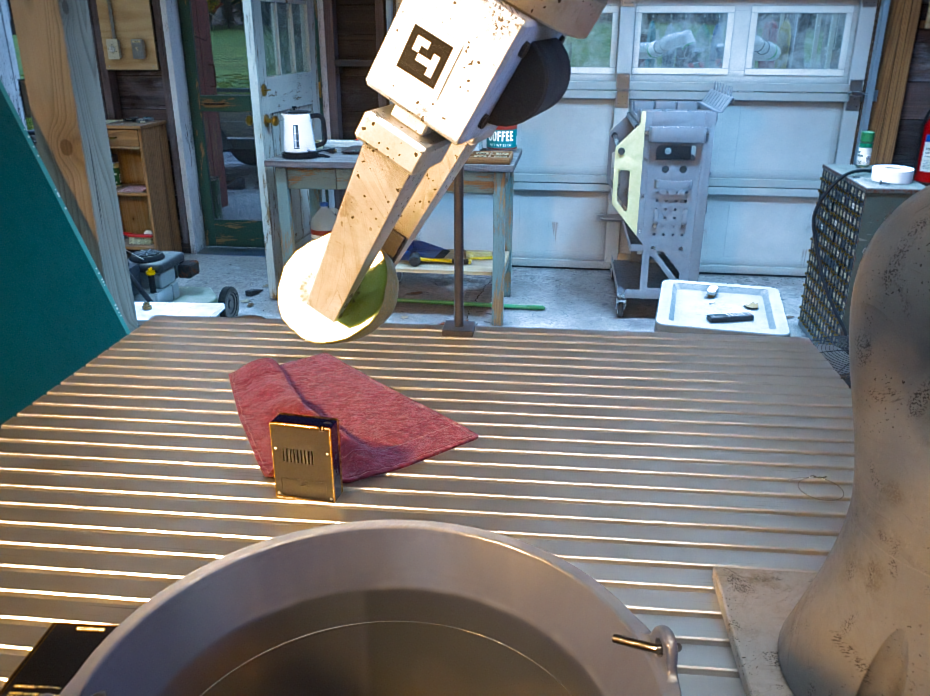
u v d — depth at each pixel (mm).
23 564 881
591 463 1090
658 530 943
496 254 3924
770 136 4625
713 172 4740
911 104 4570
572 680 493
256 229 5432
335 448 982
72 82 2197
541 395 1304
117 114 5139
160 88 5104
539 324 4084
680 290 3228
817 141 4602
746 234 4845
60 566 878
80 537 929
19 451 1119
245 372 1344
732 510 988
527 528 947
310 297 363
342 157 3972
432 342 1513
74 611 810
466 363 1425
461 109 294
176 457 1104
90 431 1181
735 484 1039
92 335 2183
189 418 1215
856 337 613
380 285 368
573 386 1335
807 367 1406
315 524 962
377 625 557
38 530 942
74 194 2313
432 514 974
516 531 941
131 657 450
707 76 4554
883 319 578
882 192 3207
